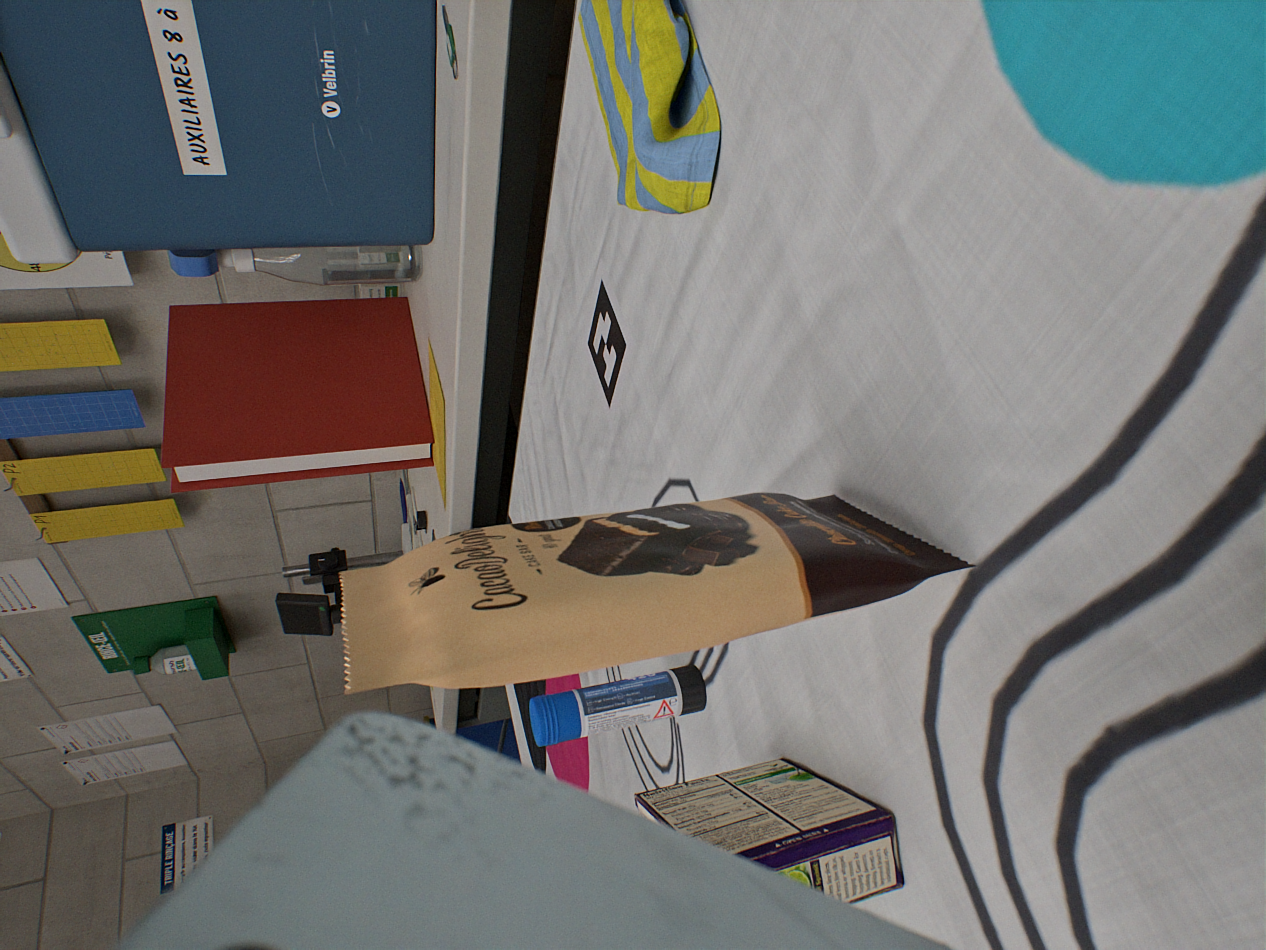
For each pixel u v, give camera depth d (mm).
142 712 2387
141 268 1310
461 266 738
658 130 390
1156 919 205
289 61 696
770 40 328
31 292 1289
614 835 68
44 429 1454
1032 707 236
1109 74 192
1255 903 181
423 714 2977
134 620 2021
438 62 724
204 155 736
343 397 1097
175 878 2663
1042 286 217
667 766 541
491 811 63
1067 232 208
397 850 52
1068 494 216
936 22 242
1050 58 207
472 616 210
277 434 1040
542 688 909
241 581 2035
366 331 1178
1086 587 214
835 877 294
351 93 732
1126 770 208
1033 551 229
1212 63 170
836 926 70
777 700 384
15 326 1284
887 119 267
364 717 69
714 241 394
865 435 297
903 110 260
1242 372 171
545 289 707
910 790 295
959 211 242
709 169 381
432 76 742
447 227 780
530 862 58
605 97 511
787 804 325
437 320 929
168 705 2403
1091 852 222
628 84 460
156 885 2644
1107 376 201
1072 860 228
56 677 2127
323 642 2378
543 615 212
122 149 713
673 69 385
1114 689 209
